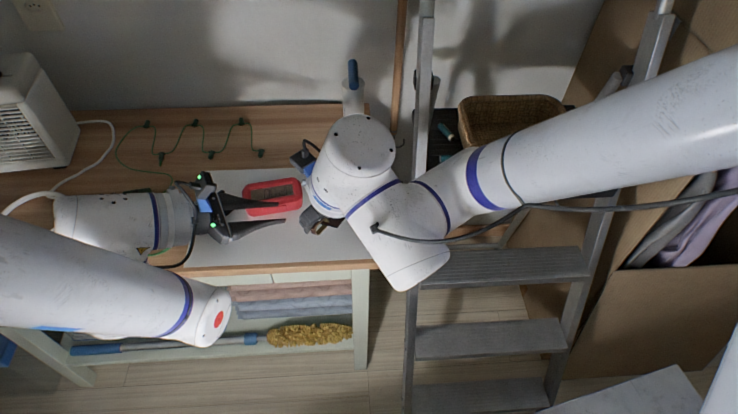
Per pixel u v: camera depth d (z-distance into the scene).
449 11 1.145
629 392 0.862
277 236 1.009
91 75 1.211
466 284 1.025
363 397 1.494
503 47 1.236
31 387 1.487
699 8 0.824
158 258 0.967
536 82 1.334
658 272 1.150
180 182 0.747
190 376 1.522
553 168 0.510
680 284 1.190
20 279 0.396
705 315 1.296
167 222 0.763
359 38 1.184
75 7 1.070
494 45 1.229
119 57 1.177
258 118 1.255
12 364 1.532
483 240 1.900
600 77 1.156
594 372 1.467
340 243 1.002
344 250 0.991
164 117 1.248
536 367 1.571
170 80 1.240
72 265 0.456
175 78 1.237
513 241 1.808
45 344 1.266
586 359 1.408
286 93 1.300
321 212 0.778
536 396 1.296
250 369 1.542
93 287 0.484
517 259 1.059
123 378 1.512
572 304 1.131
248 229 0.857
